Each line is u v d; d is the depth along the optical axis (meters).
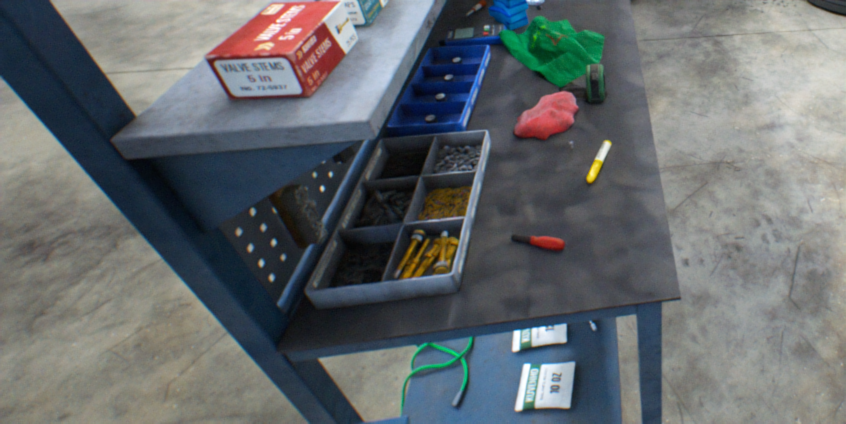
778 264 1.863
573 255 0.900
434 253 0.871
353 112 0.572
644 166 1.088
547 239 0.904
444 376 1.314
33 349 1.553
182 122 0.551
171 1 3.500
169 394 1.458
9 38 0.456
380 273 0.845
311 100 0.589
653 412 1.075
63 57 0.490
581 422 1.233
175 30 3.174
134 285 1.737
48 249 1.847
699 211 2.063
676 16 3.481
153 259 1.823
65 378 1.487
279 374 0.794
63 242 1.873
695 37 3.252
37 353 1.544
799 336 1.640
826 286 1.792
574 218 0.968
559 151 1.122
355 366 1.534
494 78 1.351
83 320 1.632
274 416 1.418
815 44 3.203
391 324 0.788
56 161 2.214
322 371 0.866
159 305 1.680
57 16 0.487
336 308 0.808
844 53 3.119
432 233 0.917
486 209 0.982
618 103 1.271
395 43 0.699
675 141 2.414
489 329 0.819
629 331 1.642
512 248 0.909
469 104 1.202
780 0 3.725
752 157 2.334
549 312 0.810
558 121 1.173
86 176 2.146
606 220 0.966
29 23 0.463
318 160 0.605
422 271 0.847
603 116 1.227
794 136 2.462
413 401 1.263
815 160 2.326
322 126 0.557
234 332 0.723
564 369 1.319
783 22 3.440
